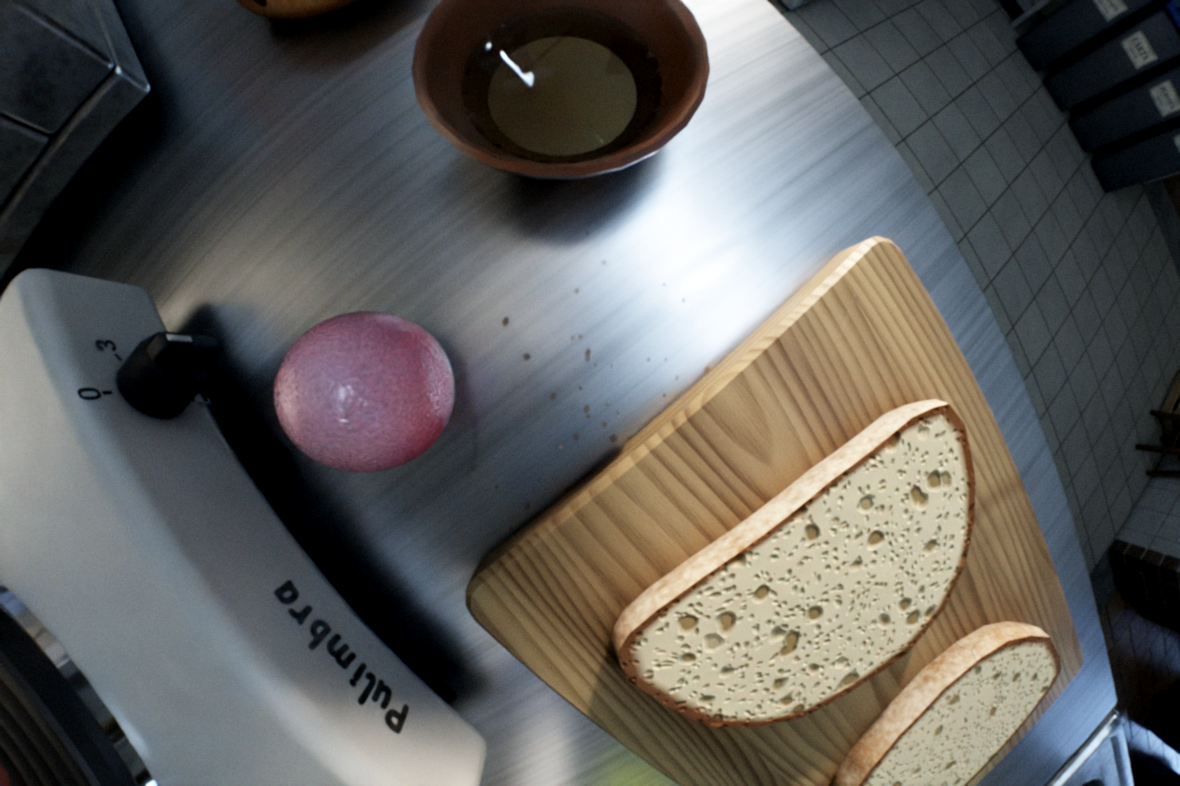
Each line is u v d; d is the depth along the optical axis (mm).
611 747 140
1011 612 129
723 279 139
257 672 75
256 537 101
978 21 1104
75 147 102
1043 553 129
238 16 126
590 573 118
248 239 129
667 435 119
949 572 111
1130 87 864
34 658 62
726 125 138
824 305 120
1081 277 1138
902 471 109
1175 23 623
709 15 137
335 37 129
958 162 1094
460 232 134
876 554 109
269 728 72
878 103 1074
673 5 103
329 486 133
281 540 110
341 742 78
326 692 85
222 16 125
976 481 125
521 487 136
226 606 78
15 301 66
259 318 130
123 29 107
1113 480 1169
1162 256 1182
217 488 99
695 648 107
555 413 137
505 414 136
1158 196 1179
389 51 131
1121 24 848
